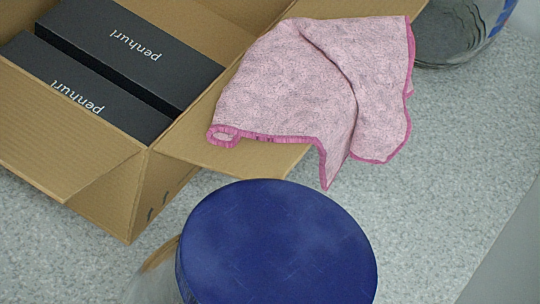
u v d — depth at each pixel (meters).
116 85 0.906
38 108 0.760
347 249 0.570
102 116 0.879
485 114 1.077
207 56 1.029
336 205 0.589
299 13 0.899
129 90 0.924
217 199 0.572
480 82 1.108
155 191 0.847
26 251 0.843
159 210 0.893
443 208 0.979
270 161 0.746
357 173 0.982
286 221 0.573
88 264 0.848
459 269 0.935
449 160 1.022
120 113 0.885
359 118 0.800
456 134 1.048
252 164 0.745
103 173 0.725
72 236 0.862
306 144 0.758
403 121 0.810
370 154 0.824
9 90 0.765
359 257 0.569
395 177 0.990
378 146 0.817
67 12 0.950
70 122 0.762
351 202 0.957
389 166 0.998
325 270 0.558
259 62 0.817
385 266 0.918
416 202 0.976
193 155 0.758
